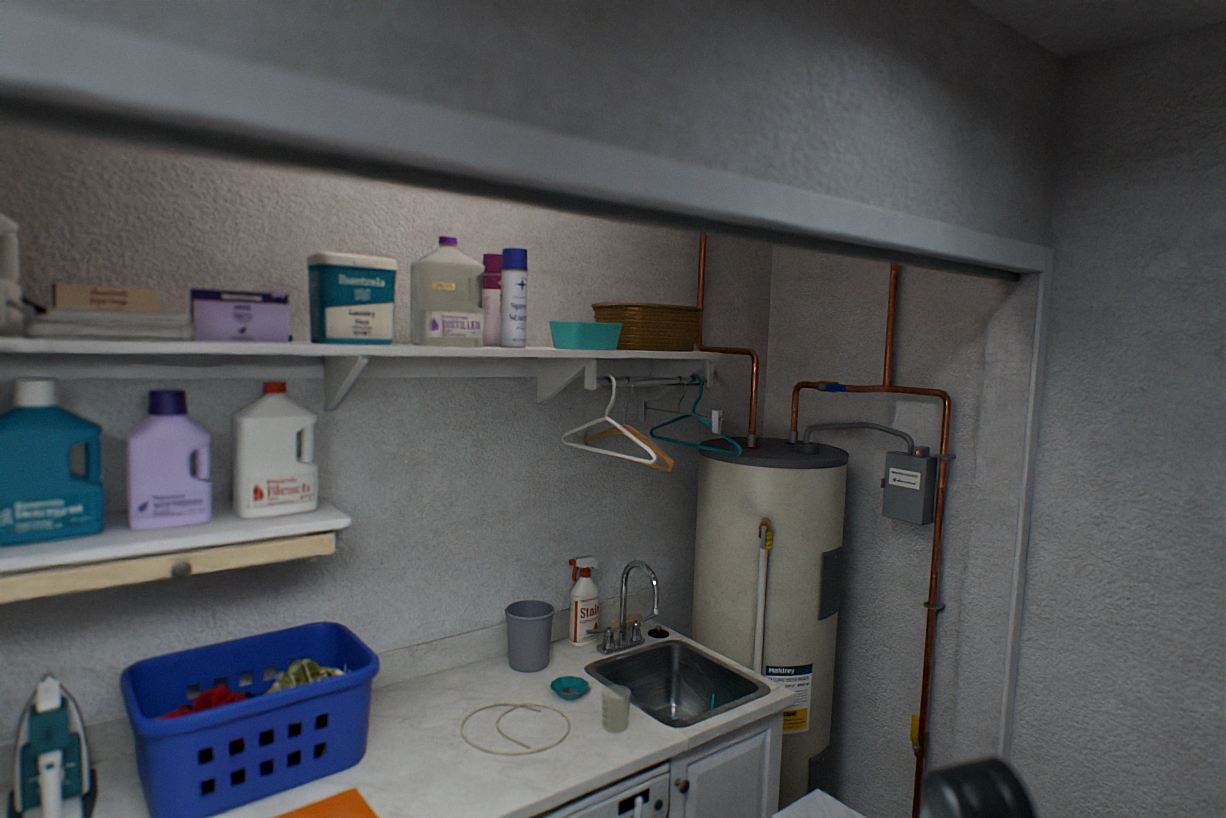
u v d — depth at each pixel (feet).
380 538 6.114
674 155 3.655
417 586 6.357
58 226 4.639
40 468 4.172
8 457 4.076
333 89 2.615
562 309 6.990
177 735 4.289
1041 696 6.444
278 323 4.706
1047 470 6.350
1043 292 6.195
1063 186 6.182
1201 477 5.492
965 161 5.322
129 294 4.568
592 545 7.481
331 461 5.810
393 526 6.173
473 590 6.695
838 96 4.383
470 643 6.676
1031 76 5.799
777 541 6.939
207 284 5.171
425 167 3.021
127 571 4.191
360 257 4.947
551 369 6.607
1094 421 6.050
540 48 3.146
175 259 5.039
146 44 2.271
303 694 4.687
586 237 7.078
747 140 3.955
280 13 2.527
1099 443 6.025
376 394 5.978
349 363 5.133
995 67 5.452
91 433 4.331
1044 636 6.410
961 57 5.158
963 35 5.147
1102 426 6.004
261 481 4.878
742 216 3.947
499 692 6.177
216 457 5.310
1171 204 5.589
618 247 7.322
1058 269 6.232
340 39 2.653
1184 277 5.538
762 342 8.750
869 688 7.830
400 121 2.770
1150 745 5.803
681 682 7.243
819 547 7.031
